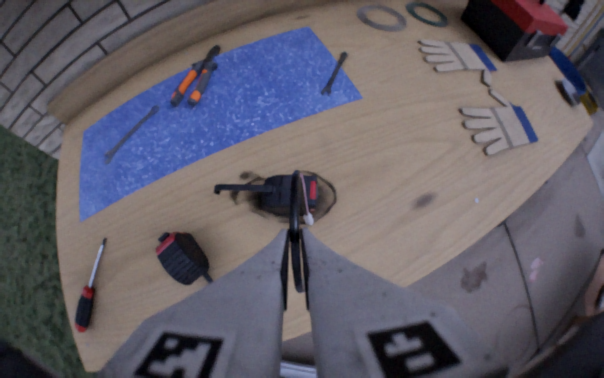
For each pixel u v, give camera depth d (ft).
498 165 1.146
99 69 1.295
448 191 1.116
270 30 1.567
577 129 1.217
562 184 3.869
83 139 1.378
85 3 0.811
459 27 1.586
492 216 1.055
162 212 1.156
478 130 1.225
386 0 1.701
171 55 1.568
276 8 1.590
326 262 0.259
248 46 1.513
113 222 1.150
